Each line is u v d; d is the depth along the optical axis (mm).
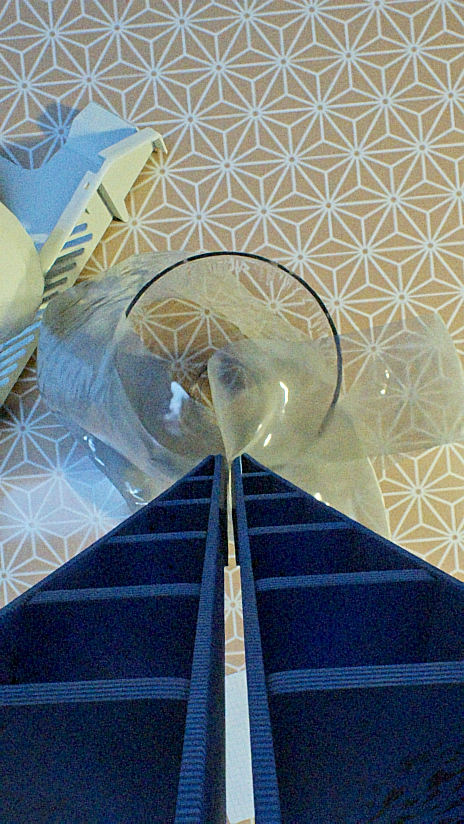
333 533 55
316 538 55
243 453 99
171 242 274
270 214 273
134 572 58
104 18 273
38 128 274
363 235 273
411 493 274
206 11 273
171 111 273
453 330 273
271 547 56
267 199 273
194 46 273
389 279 273
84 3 273
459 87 272
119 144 226
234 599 275
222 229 274
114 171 223
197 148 273
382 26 272
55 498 276
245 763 275
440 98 272
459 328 273
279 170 273
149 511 68
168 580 58
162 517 69
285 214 273
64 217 215
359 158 273
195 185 274
